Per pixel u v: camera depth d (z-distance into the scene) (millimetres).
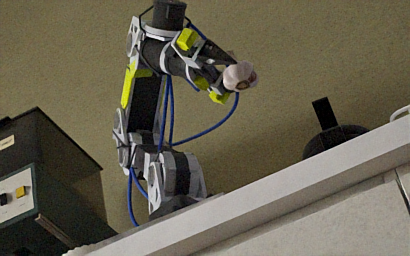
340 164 1199
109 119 2357
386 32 2107
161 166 1432
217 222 1237
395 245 1122
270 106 2143
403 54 2052
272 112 2131
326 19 2210
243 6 2359
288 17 2268
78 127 2392
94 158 2307
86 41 2562
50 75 2553
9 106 2562
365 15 2162
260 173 2054
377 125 1982
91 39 2557
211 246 1270
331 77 2109
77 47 2566
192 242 1257
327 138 1616
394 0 2147
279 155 2057
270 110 2137
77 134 2380
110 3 2604
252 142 2111
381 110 1998
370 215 1160
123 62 2448
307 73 2147
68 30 2624
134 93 1633
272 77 2188
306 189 1208
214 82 1510
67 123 2419
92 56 2517
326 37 2179
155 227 1279
